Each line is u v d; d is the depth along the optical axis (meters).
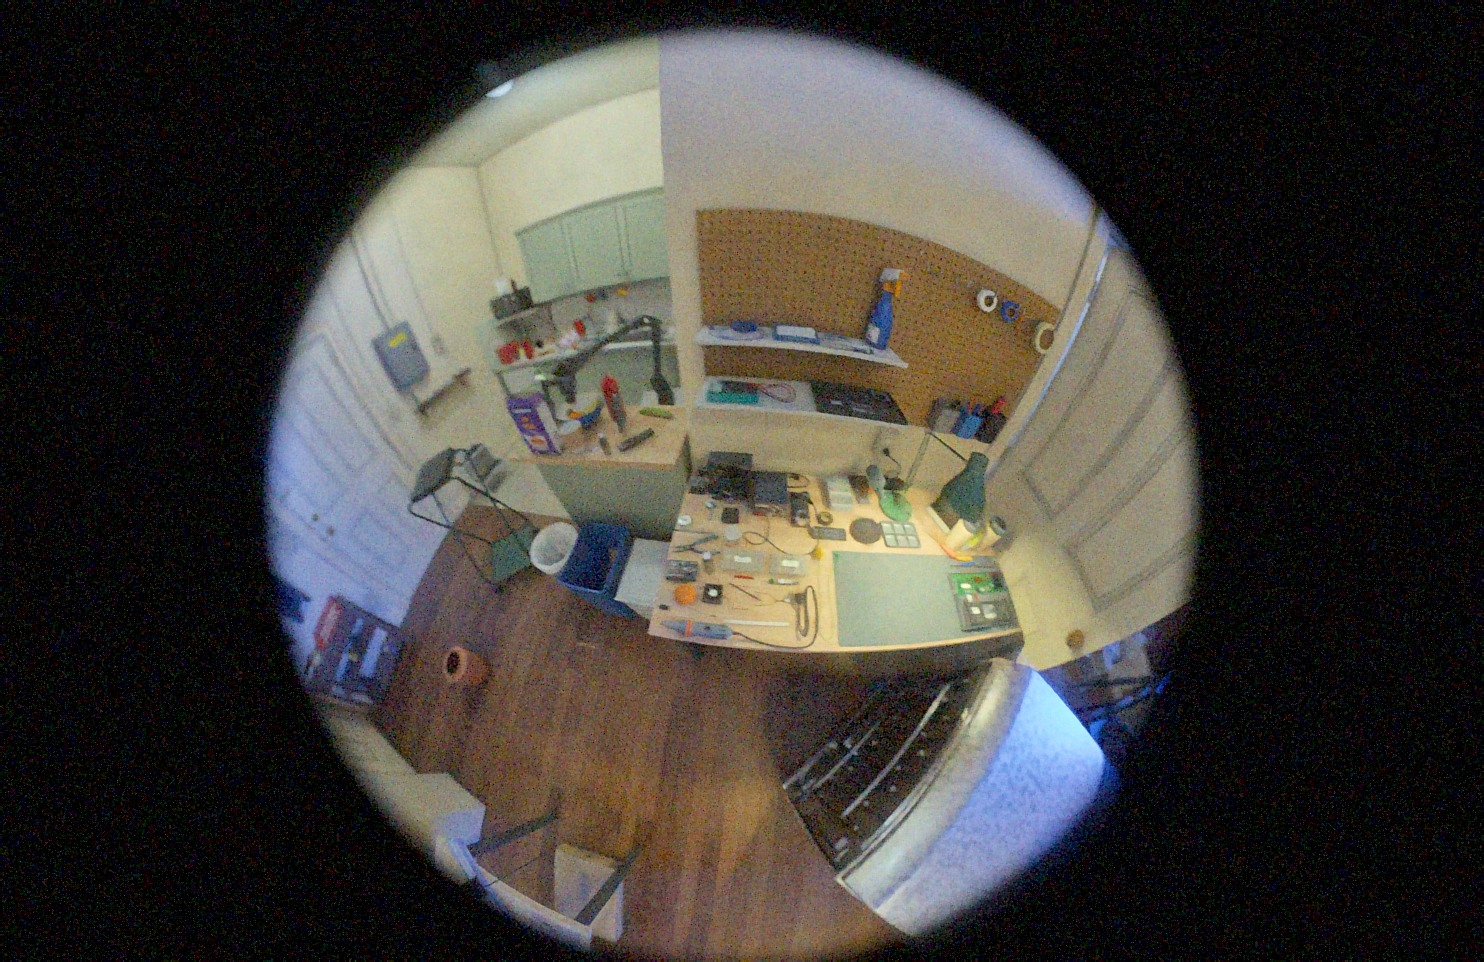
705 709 1.150
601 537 1.385
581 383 2.277
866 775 0.562
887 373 0.739
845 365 0.748
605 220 1.343
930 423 0.805
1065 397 0.511
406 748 0.578
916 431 0.903
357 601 0.780
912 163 0.274
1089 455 0.438
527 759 0.842
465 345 1.654
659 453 1.018
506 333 2.122
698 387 0.898
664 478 1.191
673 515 1.405
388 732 0.576
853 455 1.044
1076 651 0.390
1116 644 0.651
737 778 0.916
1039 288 0.372
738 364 0.797
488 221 1.250
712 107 0.240
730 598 0.786
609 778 0.868
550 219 1.245
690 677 1.259
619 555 1.219
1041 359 0.528
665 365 2.106
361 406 0.795
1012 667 0.438
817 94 0.187
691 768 0.946
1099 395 0.365
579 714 1.071
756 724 1.099
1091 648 0.335
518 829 0.435
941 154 0.225
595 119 0.739
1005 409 0.707
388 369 0.939
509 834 0.379
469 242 1.193
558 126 0.705
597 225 1.367
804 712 1.129
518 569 1.500
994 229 0.319
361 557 0.870
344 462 0.723
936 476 1.054
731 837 0.705
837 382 0.798
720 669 1.291
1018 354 0.545
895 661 1.259
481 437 2.123
